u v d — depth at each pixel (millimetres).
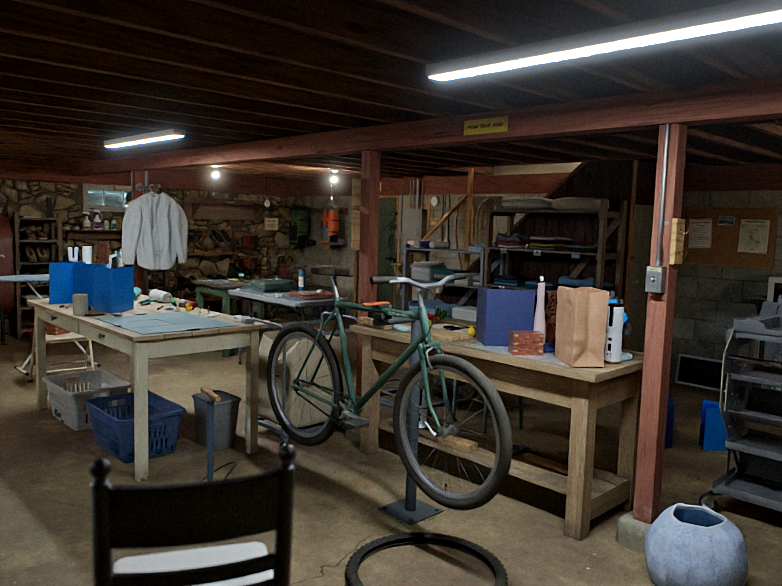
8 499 3406
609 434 4786
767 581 2825
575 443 3124
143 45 2574
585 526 3157
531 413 5265
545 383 3234
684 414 5368
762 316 3620
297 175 9448
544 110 3332
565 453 4354
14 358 6682
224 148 5572
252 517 1545
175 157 6214
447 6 1981
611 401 3235
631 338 6096
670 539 2673
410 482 3372
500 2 2149
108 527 1456
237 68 2859
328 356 3401
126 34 2526
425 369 2866
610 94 3458
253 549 2014
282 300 6042
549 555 2992
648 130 3233
